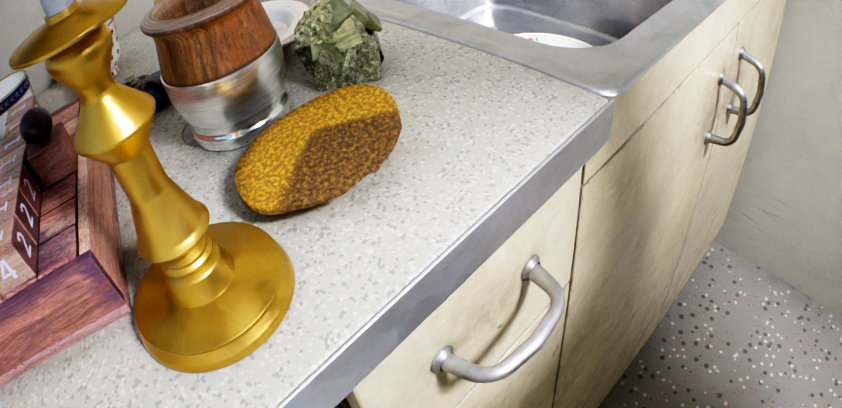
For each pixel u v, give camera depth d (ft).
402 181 1.026
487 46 1.313
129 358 0.840
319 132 1.010
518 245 1.246
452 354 1.212
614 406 3.673
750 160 3.691
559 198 1.296
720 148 2.646
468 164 1.038
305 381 0.787
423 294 0.913
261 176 0.982
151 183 0.675
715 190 3.086
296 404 0.788
